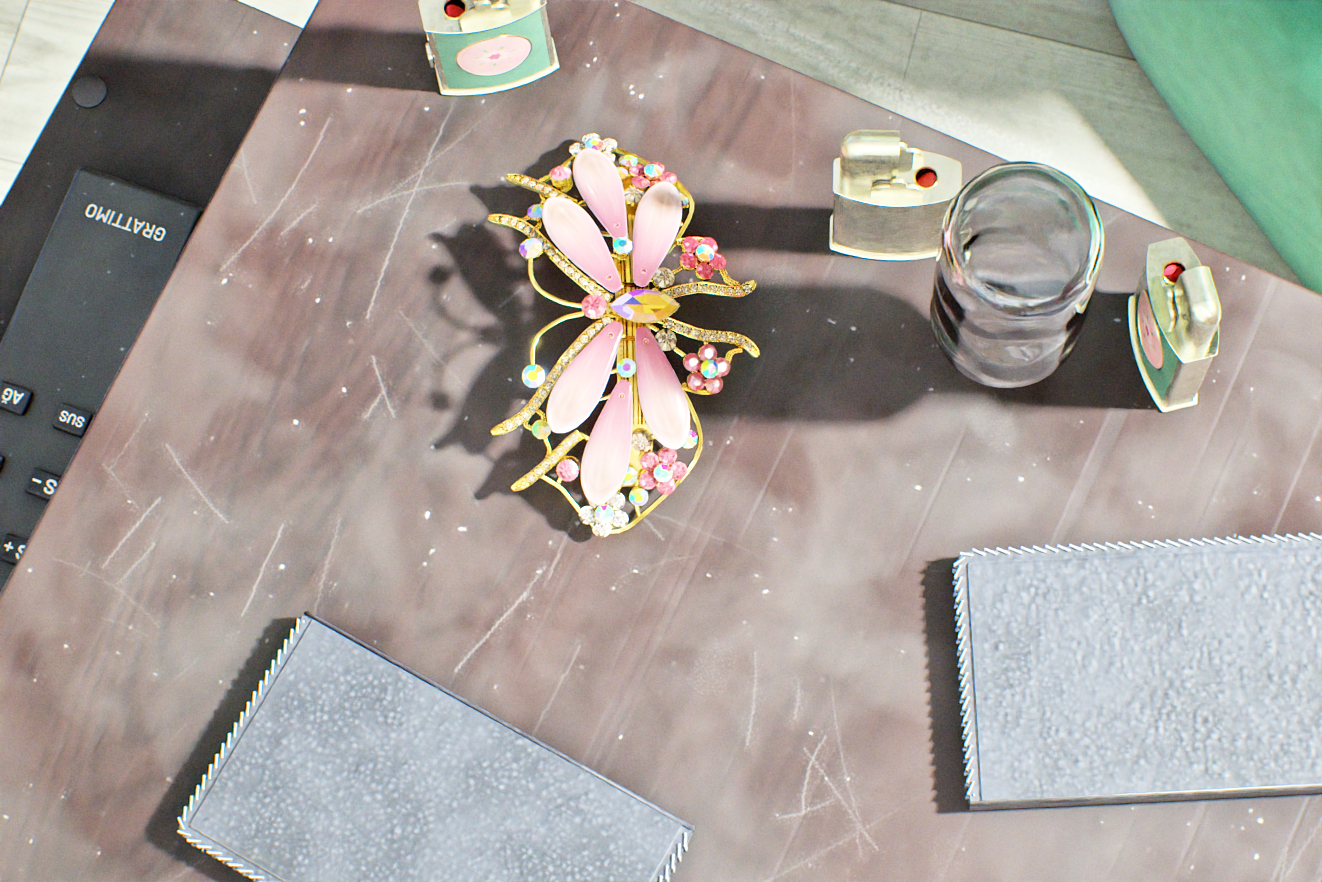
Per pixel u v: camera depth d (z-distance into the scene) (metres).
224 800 0.796
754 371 0.832
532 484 0.825
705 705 0.807
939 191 0.796
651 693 0.809
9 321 0.992
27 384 0.965
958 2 1.550
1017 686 0.797
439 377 0.835
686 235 0.843
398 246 0.845
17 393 0.962
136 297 0.972
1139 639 0.799
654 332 0.836
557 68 0.857
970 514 0.819
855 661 0.809
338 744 0.799
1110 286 0.835
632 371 0.806
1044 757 0.791
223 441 0.832
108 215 0.980
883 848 0.795
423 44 0.862
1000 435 0.824
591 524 0.819
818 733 0.804
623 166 0.839
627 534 0.821
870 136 0.773
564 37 0.861
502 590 0.818
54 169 1.006
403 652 0.814
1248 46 1.396
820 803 0.799
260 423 0.833
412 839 0.791
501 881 0.788
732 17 1.552
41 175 1.006
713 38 0.859
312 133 0.855
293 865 0.791
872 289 0.837
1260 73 1.399
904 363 0.831
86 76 1.014
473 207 0.848
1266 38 1.384
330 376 0.836
